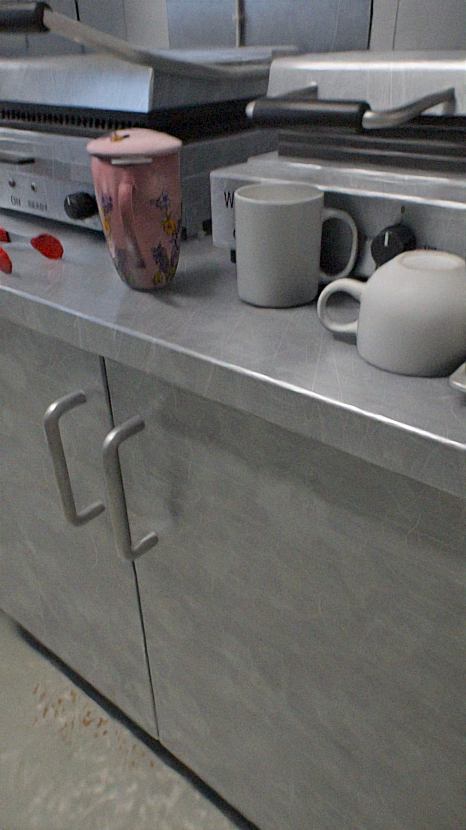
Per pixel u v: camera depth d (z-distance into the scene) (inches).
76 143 32.04
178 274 26.44
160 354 20.93
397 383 17.82
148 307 23.27
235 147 31.84
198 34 45.86
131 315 22.63
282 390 18.05
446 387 17.55
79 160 32.10
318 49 40.74
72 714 47.39
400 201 21.12
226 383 19.46
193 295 24.26
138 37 49.62
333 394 17.35
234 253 27.27
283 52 35.43
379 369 18.58
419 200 20.74
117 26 50.49
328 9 39.31
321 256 24.00
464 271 17.50
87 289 25.07
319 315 19.95
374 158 24.32
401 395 17.22
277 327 21.43
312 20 40.21
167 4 46.46
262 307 23.04
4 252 26.10
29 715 47.43
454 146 22.32
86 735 45.96
